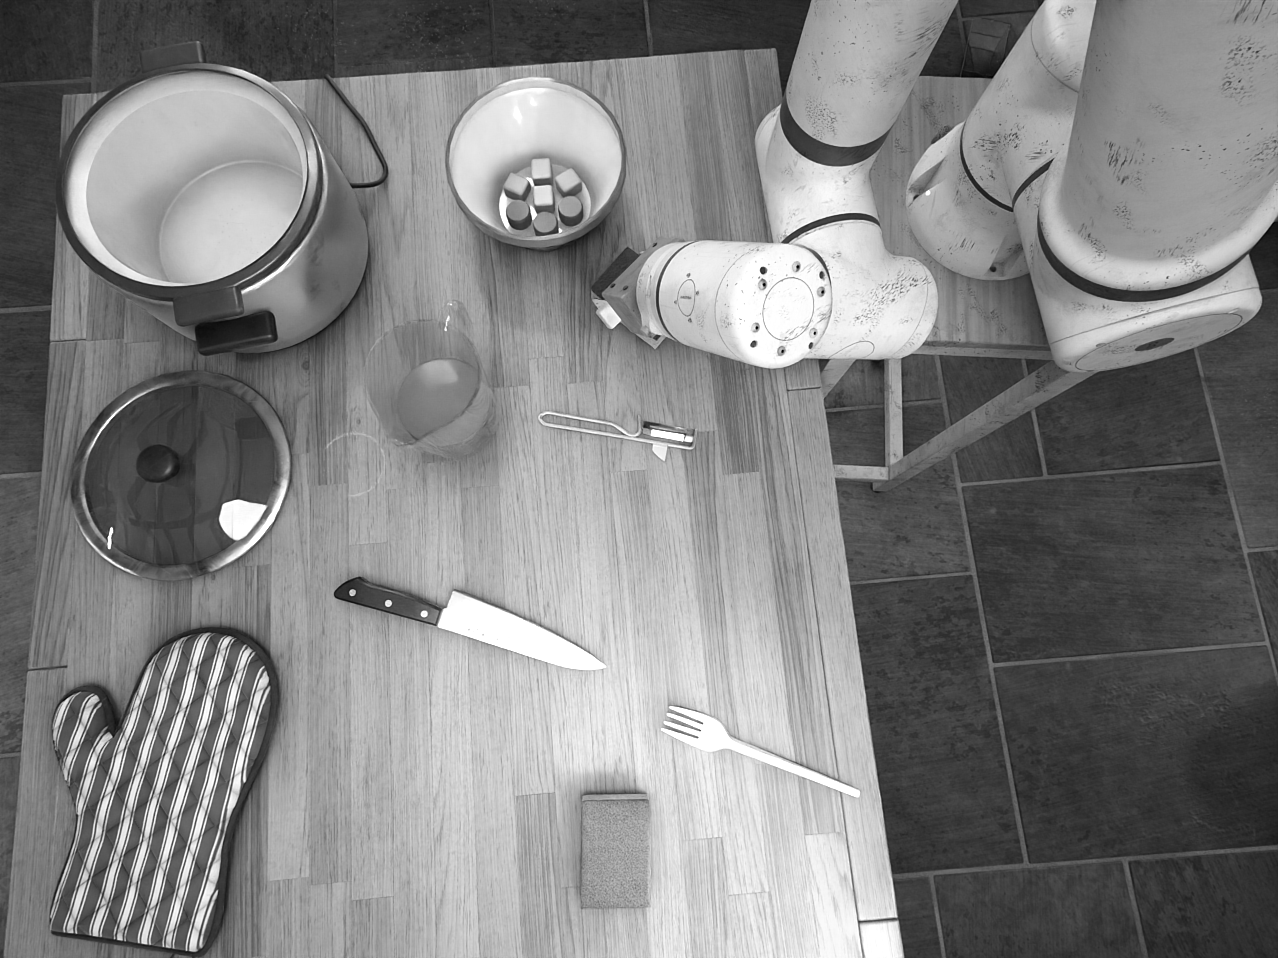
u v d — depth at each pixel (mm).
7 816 1651
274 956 770
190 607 837
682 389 886
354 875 784
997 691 1706
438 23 2034
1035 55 684
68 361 891
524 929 775
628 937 774
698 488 864
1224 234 549
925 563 1759
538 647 820
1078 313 678
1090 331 671
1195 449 1812
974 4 2048
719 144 948
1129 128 440
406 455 870
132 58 2010
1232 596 1746
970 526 1776
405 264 916
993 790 1663
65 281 910
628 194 935
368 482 864
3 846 1639
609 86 964
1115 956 1602
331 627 833
